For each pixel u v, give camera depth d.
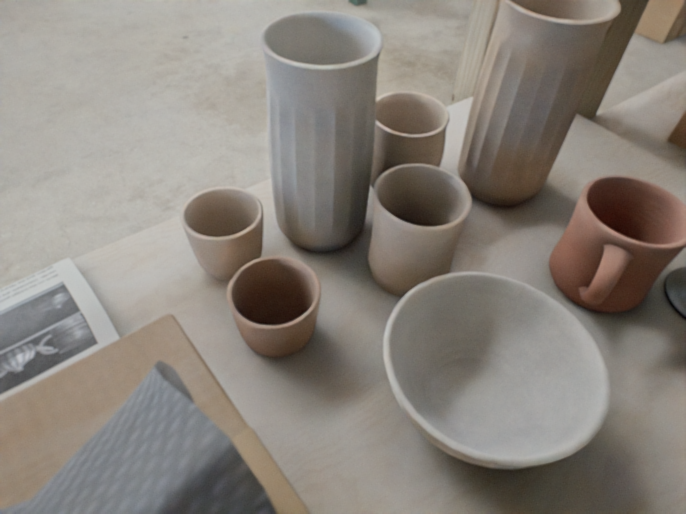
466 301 0.403
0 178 0.888
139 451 0.184
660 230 0.445
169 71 1.158
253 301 0.427
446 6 1.464
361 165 0.428
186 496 0.170
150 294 0.456
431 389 0.393
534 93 0.447
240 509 0.167
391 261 0.433
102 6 1.380
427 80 1.172
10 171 0.902
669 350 0.435
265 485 0.196
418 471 0.359
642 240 0.466
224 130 1.010
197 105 1.067
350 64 0.352
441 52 1.269
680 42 1.357
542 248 0.512
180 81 1.130
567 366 0.368
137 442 0.187
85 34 1.266
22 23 1.294
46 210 0.838
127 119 1.023
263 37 0.375
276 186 0.453
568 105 0.459
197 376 0.227
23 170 0.905
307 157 0.405
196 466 0.175
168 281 0.467
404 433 0.378
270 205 0.541
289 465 0.359
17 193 0.864
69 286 0.436
